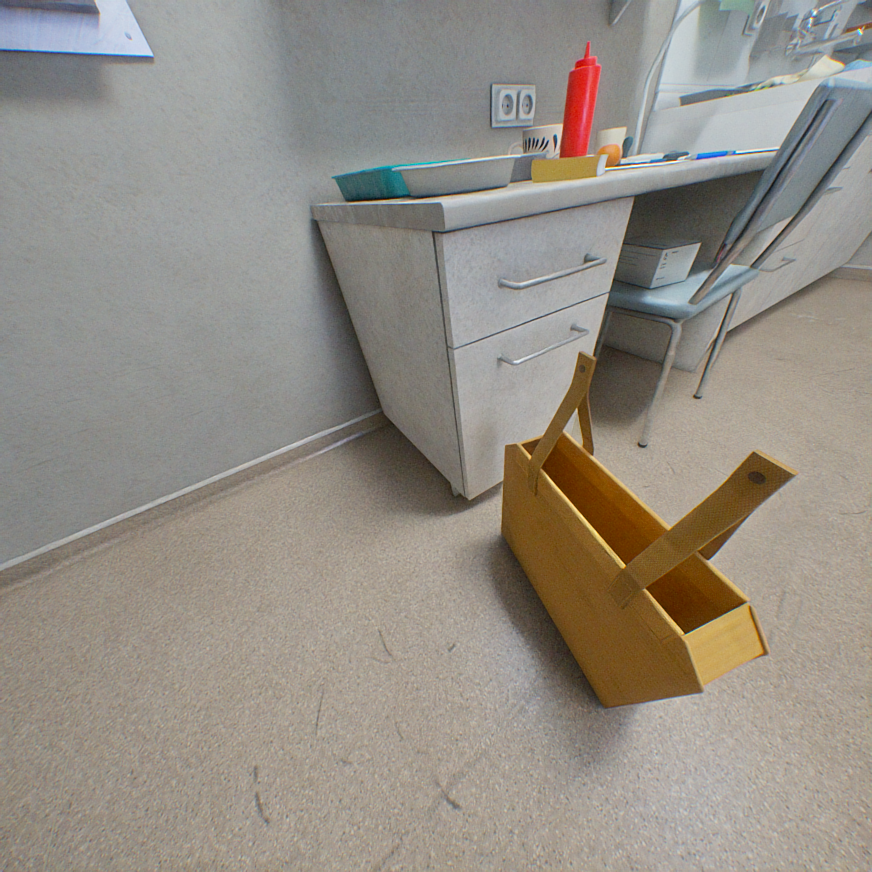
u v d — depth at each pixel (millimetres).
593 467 449
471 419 609
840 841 401
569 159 475
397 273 509
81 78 467
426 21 639
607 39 857
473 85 745
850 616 587
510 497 611
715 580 315
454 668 580
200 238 634
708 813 428
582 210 468
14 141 466
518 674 564
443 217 342
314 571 753
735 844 407
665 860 402
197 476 908
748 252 968
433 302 459
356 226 552
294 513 897
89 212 540
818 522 735
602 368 1366
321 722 538
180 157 561
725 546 710
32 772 521
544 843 421
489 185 444
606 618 398
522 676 561
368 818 451
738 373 1242
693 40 998
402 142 731
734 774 452
